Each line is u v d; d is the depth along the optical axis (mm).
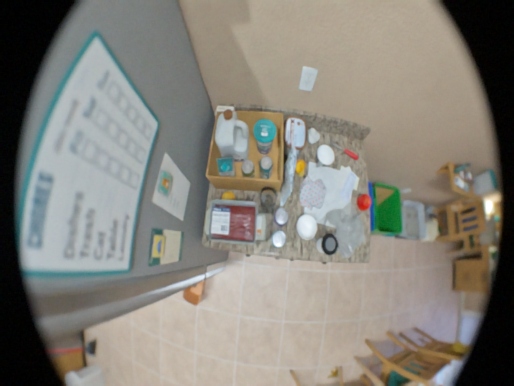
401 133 737
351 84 590
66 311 136
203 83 658
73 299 156
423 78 404
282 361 1395
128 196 314
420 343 1273
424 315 1360
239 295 1559
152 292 421
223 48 538
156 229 445
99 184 226
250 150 868
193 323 1494
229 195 786
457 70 272
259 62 590
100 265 228
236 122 675
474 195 672
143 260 383
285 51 530
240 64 606
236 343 1450
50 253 119
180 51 429
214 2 373
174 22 352
